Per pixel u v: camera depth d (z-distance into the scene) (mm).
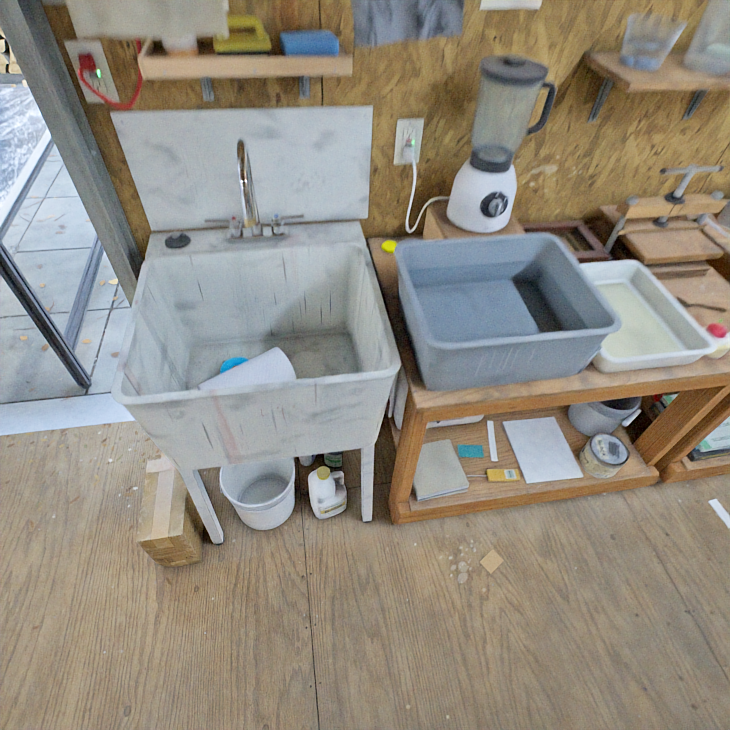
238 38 919
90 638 1377
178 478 1463
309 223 1334
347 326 1466
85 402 1939
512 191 1142
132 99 953
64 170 3259
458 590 1503
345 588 1495
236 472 1612
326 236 1284
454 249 1113
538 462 1597
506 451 1629
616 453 1534
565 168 1339
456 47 1057
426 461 1547
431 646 1395
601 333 905
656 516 1698
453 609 1465
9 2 828
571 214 1466
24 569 1498
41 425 1858
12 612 1415
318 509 1578
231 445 1086
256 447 1113
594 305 993
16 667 1323
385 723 1269
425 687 1326
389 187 1291
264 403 968
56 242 2689
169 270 1225
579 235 1400
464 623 1440
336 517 1651
